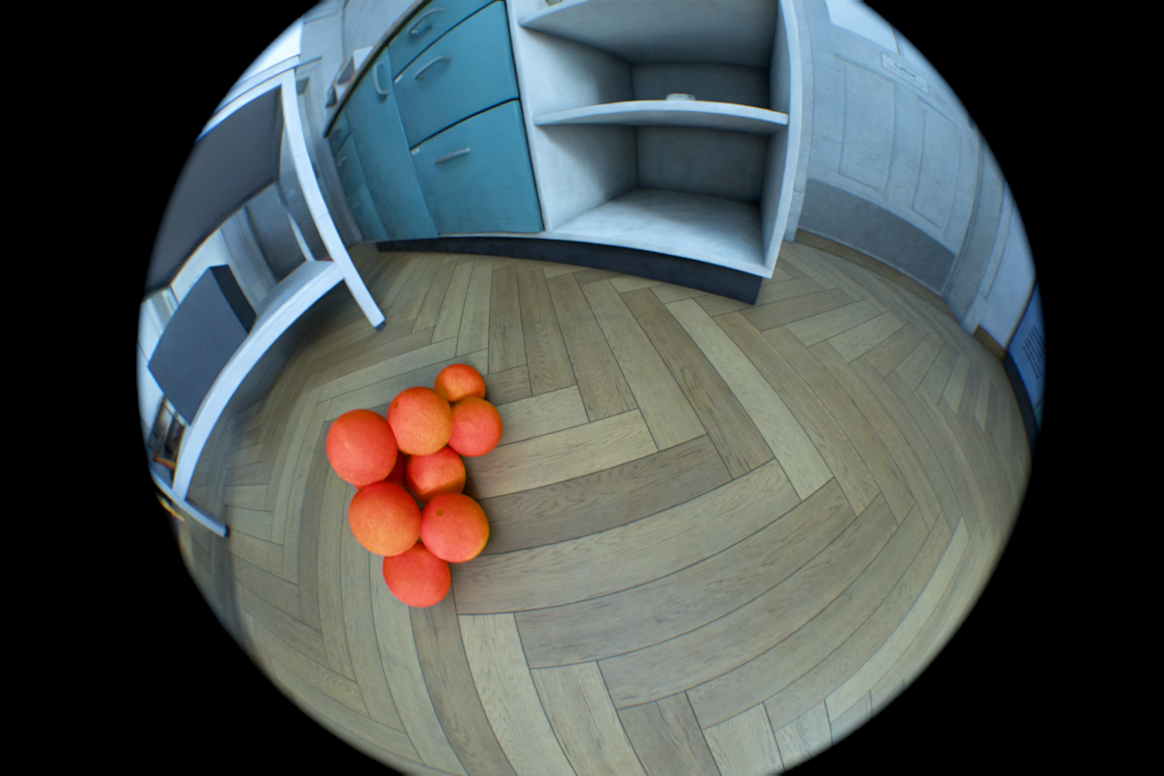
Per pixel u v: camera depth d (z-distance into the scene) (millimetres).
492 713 95
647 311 504
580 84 428
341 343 581
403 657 128
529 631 178
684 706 98
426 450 235
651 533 245
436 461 253
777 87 263
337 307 788
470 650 155
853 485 223
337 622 131
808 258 652
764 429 309
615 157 687
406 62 283
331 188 1463
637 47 374
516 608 196
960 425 183
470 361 457
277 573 139
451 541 194
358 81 332
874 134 352
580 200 627
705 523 243
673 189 844
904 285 544
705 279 515
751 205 707
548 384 403
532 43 267
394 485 199
